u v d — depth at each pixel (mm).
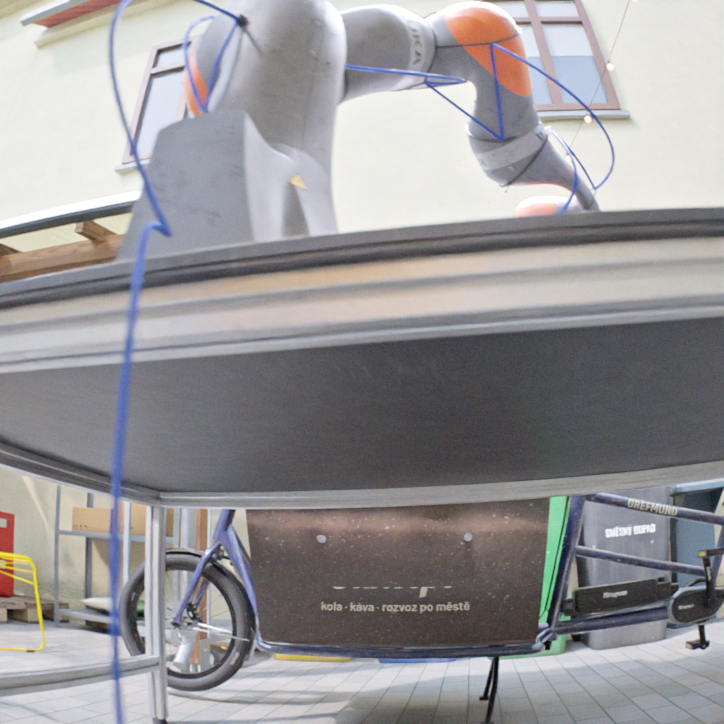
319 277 432
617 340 582
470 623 1601
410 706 1890
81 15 5997
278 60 601
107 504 3971
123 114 428
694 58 4395
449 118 4518
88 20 5689
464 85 4606
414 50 822
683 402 828
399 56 810
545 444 1081
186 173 510
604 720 1434
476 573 1632
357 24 790
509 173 1042
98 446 1081
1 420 902
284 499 1659
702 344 595
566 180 1050
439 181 4345
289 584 1706
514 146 1011
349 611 1662
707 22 4519
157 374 667
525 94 974
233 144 510
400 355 616
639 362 649
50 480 1275
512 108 976
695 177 4037
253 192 504
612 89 4294
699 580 1786
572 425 940
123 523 3556
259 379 687
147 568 1656
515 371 671
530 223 402
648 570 2771
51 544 3940
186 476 1413
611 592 1761
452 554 1655
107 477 1467
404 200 4339
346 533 1715
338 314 420
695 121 4190
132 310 397
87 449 1114
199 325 438
